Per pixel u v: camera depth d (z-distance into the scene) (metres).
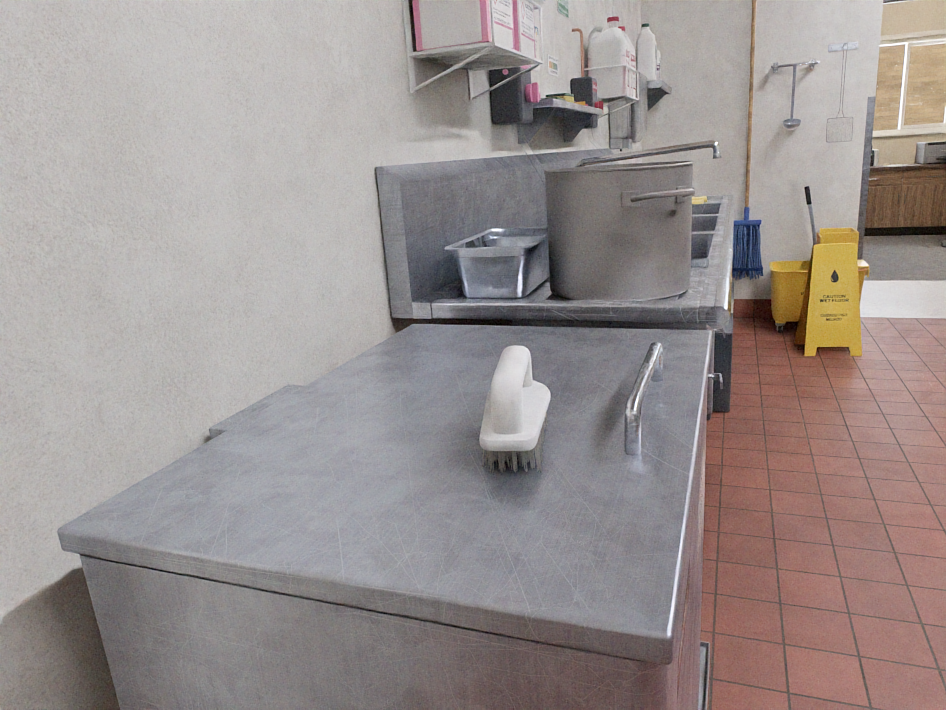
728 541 2.045
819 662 1.550
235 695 0.526
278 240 0.936
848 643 1.601
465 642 0.431
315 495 0.564
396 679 0.461
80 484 0.659
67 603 0.650
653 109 4.399
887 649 1.573
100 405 0.678
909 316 4.324
